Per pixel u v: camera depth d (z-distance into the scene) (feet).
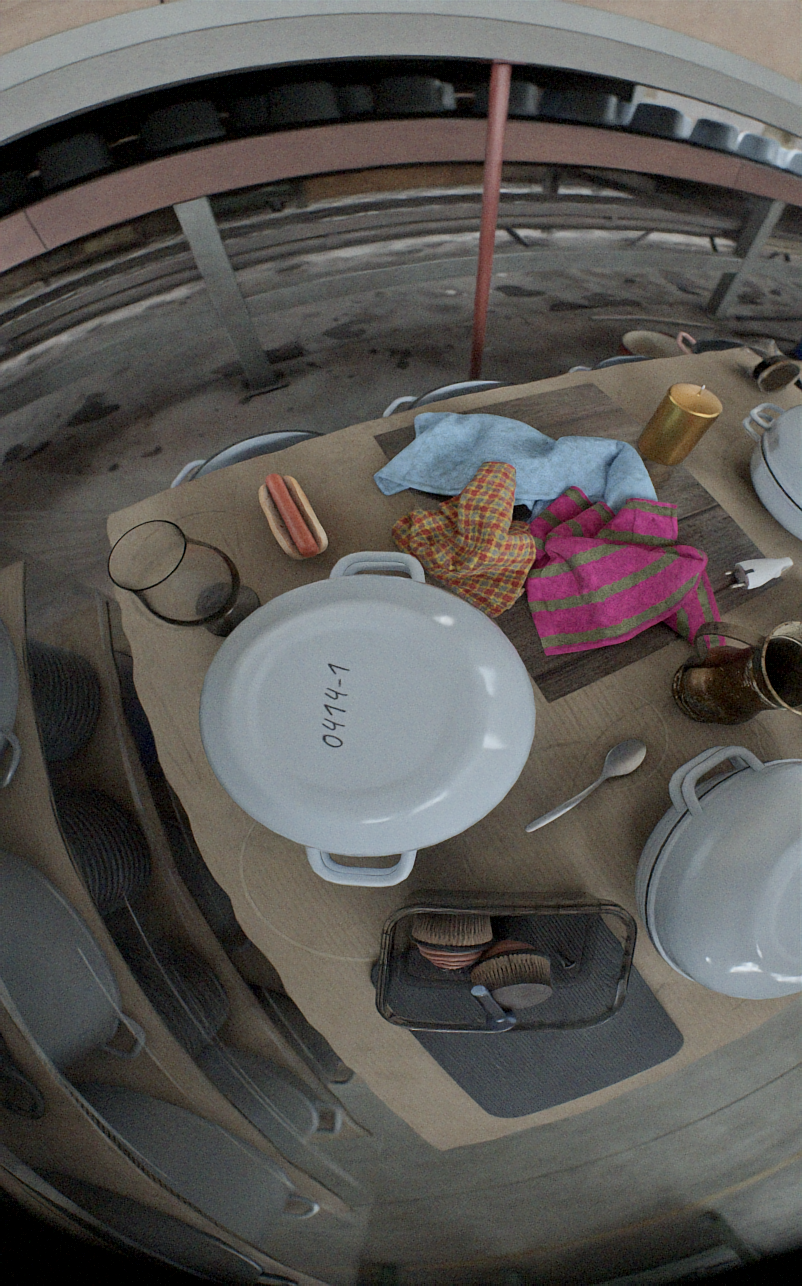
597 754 1.203
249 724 0.786
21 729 1.002
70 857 0.851
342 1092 1.480
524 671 0.937
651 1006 0.808
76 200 1.557
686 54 0.915
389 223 3.127
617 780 1.168
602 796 1.147
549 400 1.840
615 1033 0.766
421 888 1.025
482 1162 1.067
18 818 0.874
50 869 0.818
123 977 0.690
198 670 1.289
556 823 1.114
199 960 1.048
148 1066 0.529
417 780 0.751
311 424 3.982
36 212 1.471
